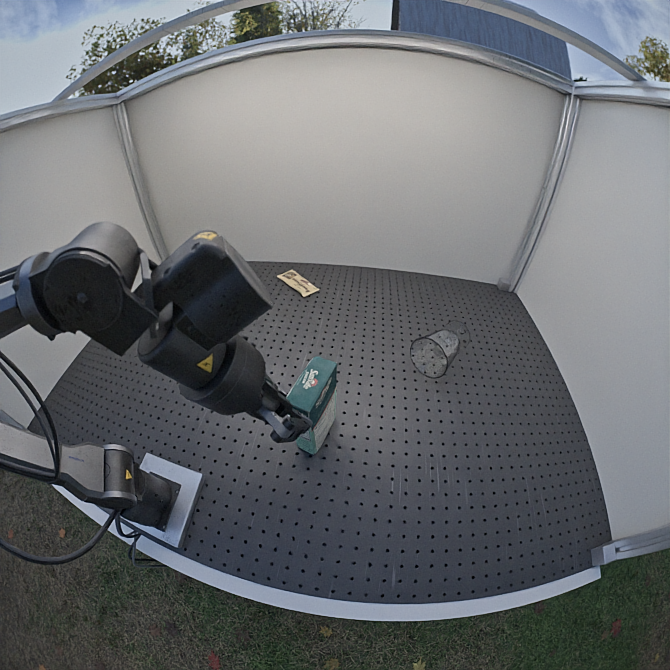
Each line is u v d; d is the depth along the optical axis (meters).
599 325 0.400
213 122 0.577
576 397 0.457
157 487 0.312
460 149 0.549
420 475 0.396
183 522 0.316
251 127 0.590
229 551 0.311
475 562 0.274
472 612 0.214
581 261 0.458
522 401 0.486
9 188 0.263
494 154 0.529
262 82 0.486
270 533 0.331
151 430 0.450
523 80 0.344
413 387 0.532
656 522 0.135
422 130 0.537
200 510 0.348
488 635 0.445
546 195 0.534
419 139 0.558
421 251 0.815
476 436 0.440
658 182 0.174
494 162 0.546
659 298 0.226
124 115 0.515
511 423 0.453
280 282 0.833
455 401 0.501
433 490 0.374
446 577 0.265
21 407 0.384
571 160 0.419
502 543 0.286
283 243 0.880
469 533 0.311
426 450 0.429
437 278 0.852
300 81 0.481
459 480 0.381
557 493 0.324
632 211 0.264
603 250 0.374
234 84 0.488
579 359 0.465
